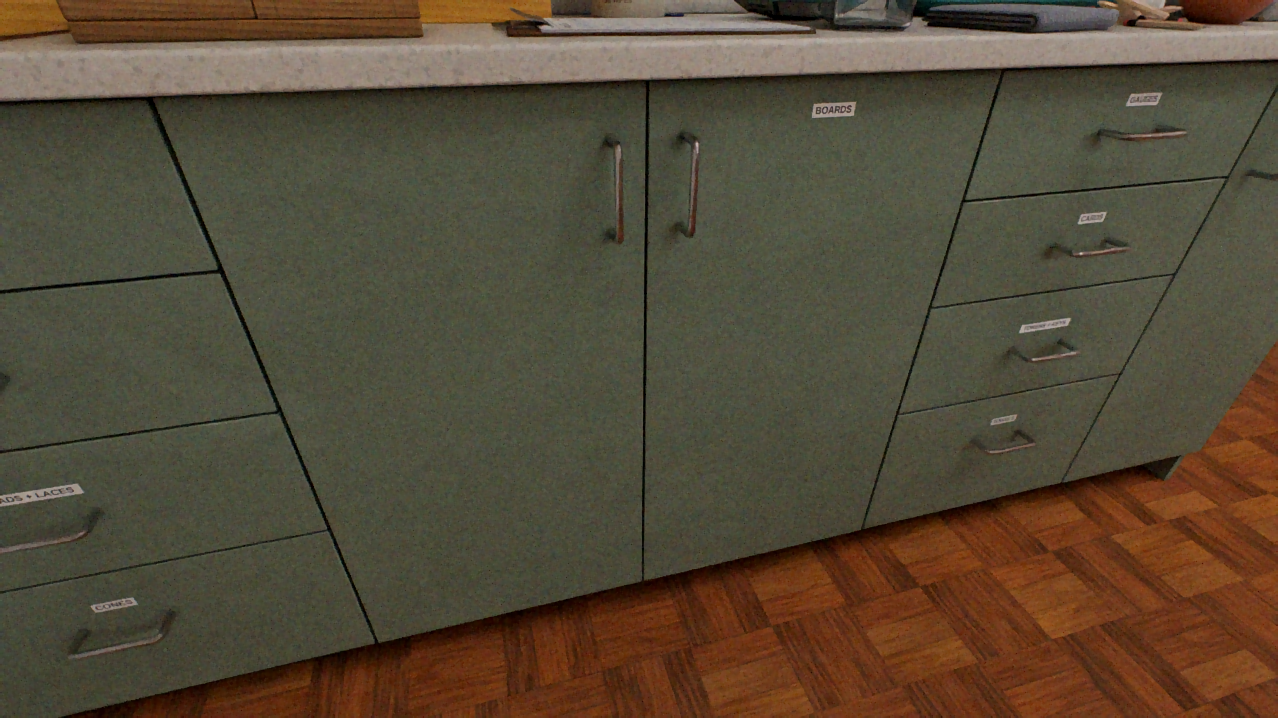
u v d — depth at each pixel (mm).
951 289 824
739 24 651
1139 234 867
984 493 1132
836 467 967
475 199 585
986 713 912
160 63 444
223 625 792
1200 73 742
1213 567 1144
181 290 557
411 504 769
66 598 704
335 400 661
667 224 656
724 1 1001
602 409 770
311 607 818
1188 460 1401
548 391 732
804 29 614
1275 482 1341
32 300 528
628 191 623
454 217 589
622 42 524
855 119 649
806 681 953
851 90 630
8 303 525
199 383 609
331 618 840
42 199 491
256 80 466
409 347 651
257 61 459
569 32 571
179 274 556
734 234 685
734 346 774
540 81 521
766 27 609
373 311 618
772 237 701
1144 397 1104
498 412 729
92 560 686
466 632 1021
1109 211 826
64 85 436
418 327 641
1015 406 1010
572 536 884
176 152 499
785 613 1055
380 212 568
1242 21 807
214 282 561
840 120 645
